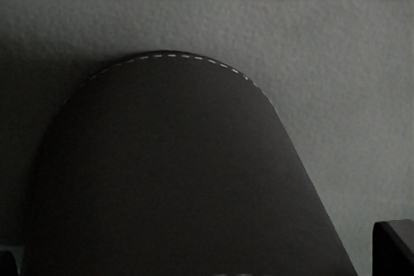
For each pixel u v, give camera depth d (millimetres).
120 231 101
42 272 106
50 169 140
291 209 113
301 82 181
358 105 188
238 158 122
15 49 161
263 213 106
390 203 214
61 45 163
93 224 106
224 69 166
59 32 161
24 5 155
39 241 117
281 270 93
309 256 101
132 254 95
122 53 167
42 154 165
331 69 180
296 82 180
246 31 169
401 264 98
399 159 203
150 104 139
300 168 140
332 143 195
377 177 206
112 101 146
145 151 121
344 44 176
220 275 88
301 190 125
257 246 97
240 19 167
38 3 155
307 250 102
